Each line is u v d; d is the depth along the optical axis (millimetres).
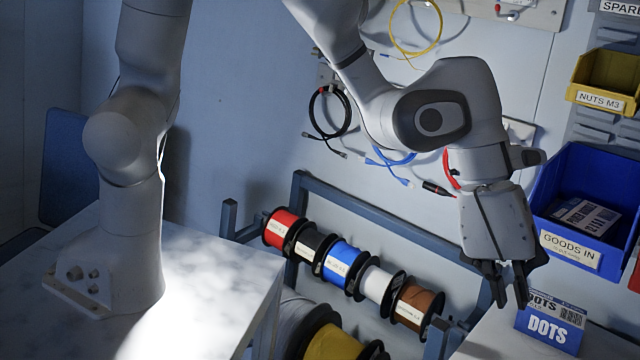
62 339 857
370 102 859
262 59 1600
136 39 826
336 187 1465
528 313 988
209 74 1765
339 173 1454
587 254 840
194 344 876
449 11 1189
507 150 764
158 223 943
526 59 1105
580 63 915
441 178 1258
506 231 760
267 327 1137
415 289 1118
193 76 1821
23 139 2198
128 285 922
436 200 1272
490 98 765
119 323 903
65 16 2204
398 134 751
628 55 975
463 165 773
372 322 1432
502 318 1032
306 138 1518
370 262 1195
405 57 1214
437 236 1280
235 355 881
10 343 838
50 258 1050
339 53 846
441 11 1216
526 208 772
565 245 860
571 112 1057
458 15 1191
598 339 1004
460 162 777
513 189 765
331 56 847
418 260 1321
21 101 2150
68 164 1835
